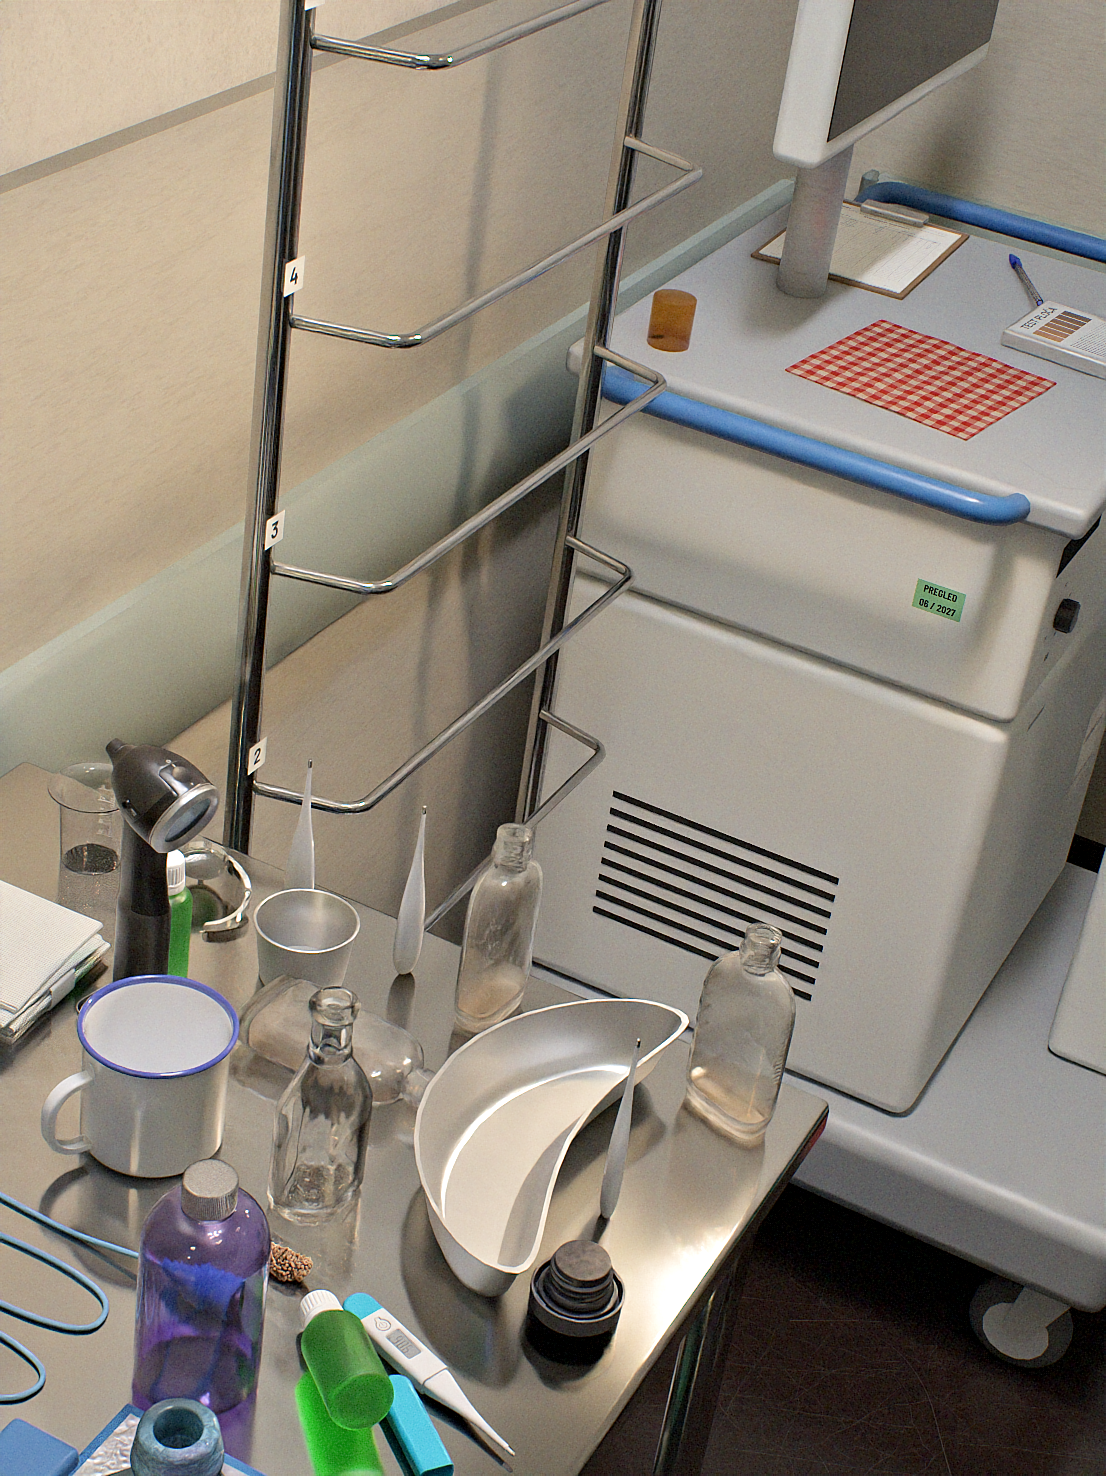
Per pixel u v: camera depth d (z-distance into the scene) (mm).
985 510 2001
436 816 2558
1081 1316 2565
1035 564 2090
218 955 1514
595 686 2359
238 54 1719
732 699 2292
